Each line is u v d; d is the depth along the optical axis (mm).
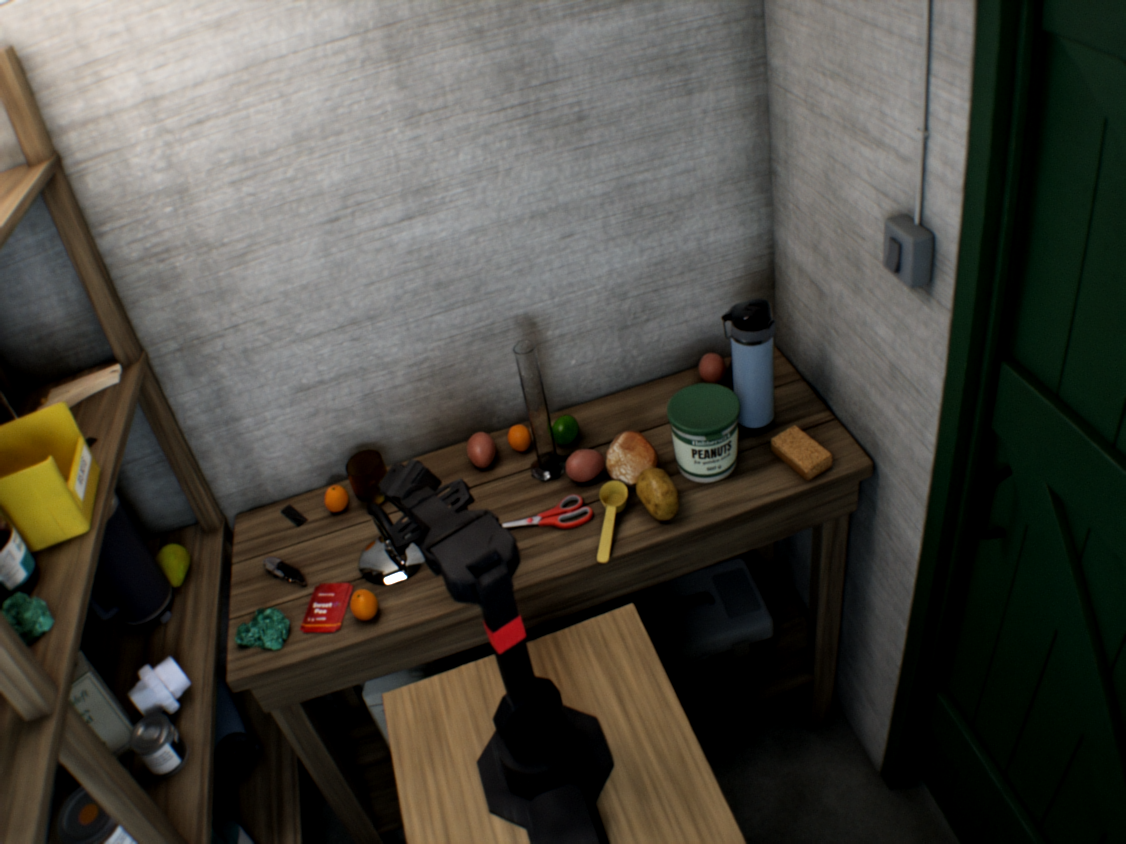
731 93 1568
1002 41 931
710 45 1507
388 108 1421
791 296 1752
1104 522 1036
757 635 1866
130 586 1459
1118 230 912
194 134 1351
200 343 1550
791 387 1762
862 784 1914
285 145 1405
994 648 1433
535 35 1420
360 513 1694
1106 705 1107
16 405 1449
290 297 1553
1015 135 992
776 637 2027
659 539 1503
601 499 1558
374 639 1447
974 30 964
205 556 1657
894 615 1645
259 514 1746
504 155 1521
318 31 1321
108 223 1384
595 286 1715
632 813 1194
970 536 1429
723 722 2121
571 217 1621
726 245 1744
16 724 870
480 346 1718
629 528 1536
